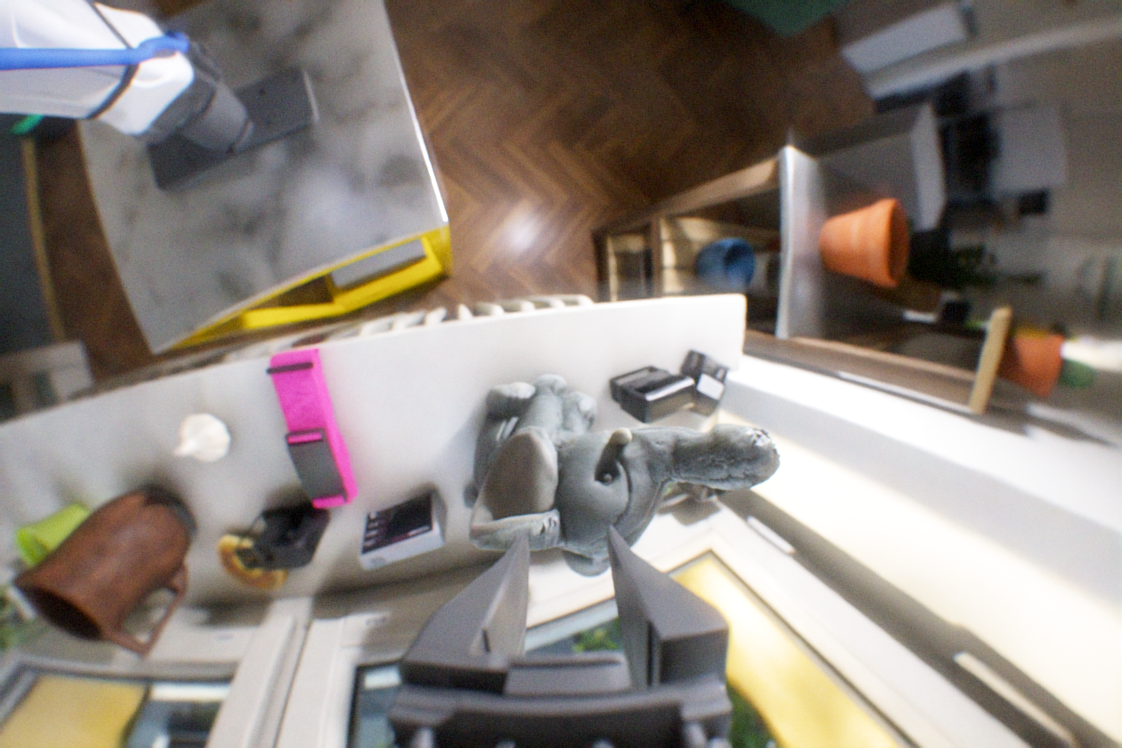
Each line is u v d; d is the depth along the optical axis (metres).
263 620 0.277
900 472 0.234
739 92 1.182
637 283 1.059
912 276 0.426
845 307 0.547
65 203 0.391
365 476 0.333
